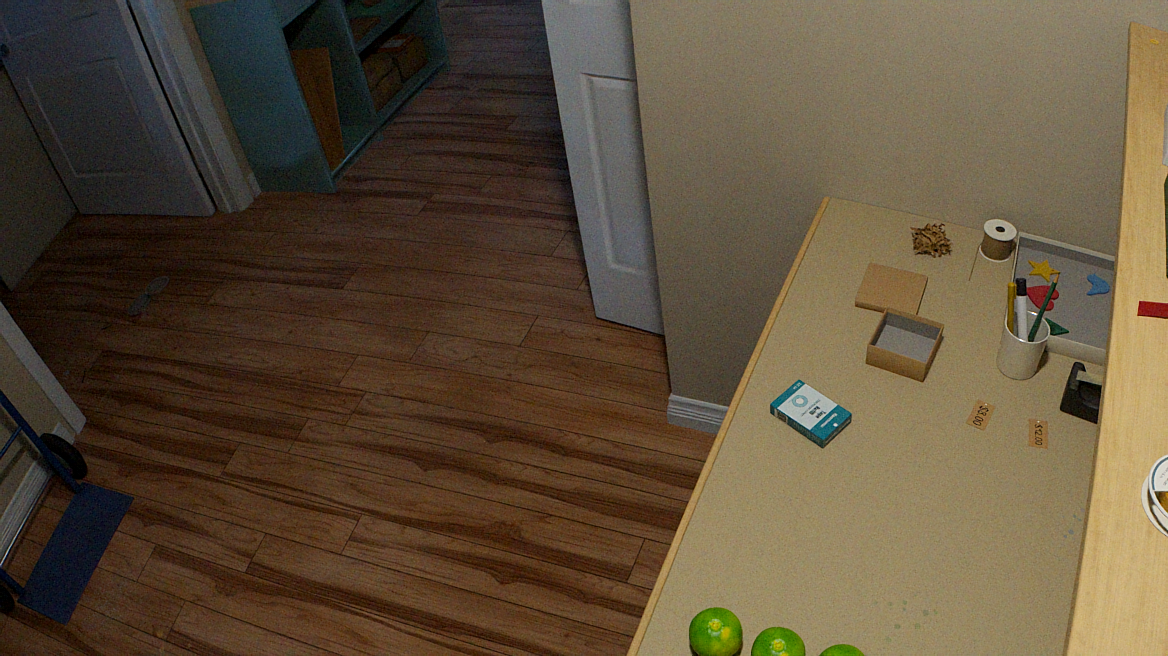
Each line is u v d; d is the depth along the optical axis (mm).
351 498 2141
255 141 2471
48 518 2121
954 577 1208
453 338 2358
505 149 2731
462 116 2835
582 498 2145
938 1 1116
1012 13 1100
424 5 2687
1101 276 1454
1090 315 1412
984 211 1457
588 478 2168
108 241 2655
